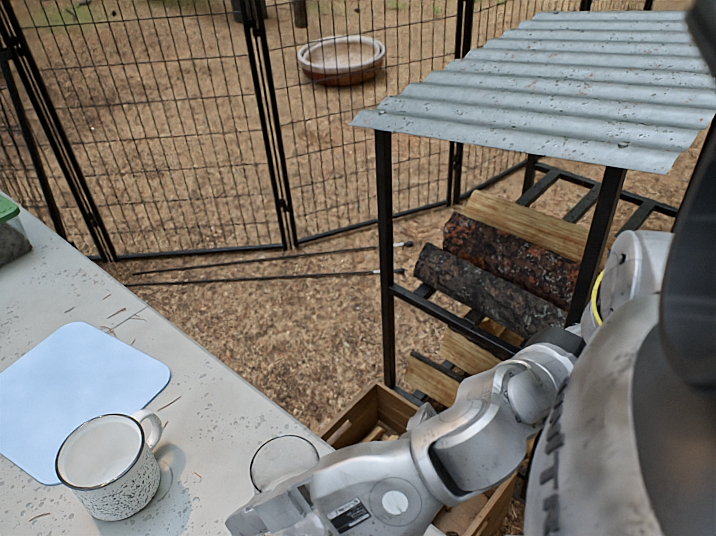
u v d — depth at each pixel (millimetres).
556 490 284
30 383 780
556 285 1201
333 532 419
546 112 910
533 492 321
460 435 381
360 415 1432
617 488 241
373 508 406
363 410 1434
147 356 805
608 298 366
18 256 995
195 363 796
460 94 1060
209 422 721
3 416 741
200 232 2103
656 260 331
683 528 211
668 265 220
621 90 938
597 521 243
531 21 1369
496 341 1155
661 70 967
